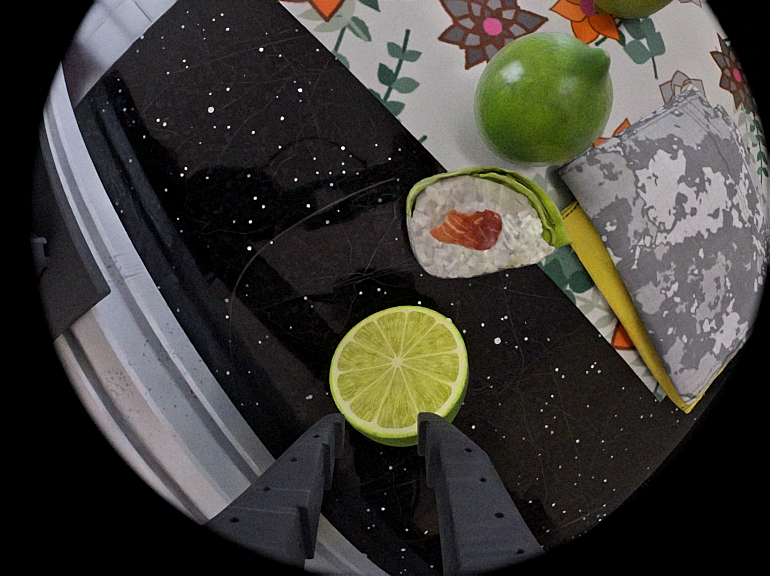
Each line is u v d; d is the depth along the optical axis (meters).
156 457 0.103
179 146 0.141
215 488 0.098
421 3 0.149
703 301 0.136
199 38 0.143
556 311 0.150
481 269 0.119
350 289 0.144
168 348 0.122
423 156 0.148
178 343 0.128
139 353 0.106
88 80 1.021
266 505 0.051
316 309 0.142
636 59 0.156
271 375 0.140
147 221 0.139
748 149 0.160
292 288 0.142
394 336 0.126
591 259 0.141
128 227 0.138
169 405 0.104
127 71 0.140
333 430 0.080
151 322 0.122
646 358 0.143
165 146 0.140
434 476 0.075
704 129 0.142
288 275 0.142
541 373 0.148
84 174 0.127
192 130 0.142
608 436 0.149
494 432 0.146
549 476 0.147
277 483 0.058
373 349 0.123
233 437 0.123
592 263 0.141
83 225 0.120
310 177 0.144
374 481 0.141
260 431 0.139
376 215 0.146
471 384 0.146
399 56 0.148
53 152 0.111
